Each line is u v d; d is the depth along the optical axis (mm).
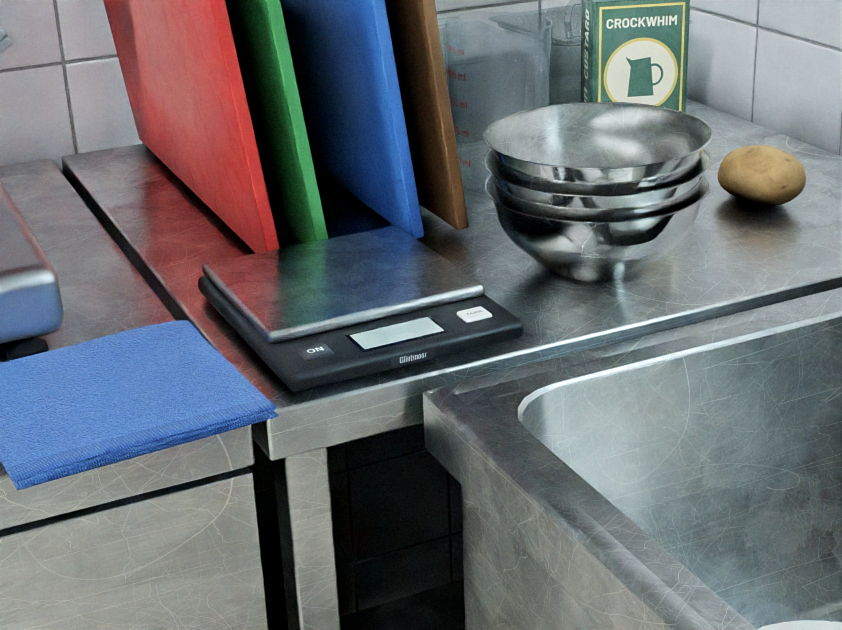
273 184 1262
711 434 1060
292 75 1130
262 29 1134
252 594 1008
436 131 1221
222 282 1103
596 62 1289
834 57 1448
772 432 1087
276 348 1008
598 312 1094
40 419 942
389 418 1005
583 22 1320
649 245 1097
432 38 1172
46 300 1031
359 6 1167
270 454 973
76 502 921
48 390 982
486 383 987
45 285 1027
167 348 1040
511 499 879
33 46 1499
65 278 1204
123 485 932
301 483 1020
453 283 1082
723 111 1642
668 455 1049
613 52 1286
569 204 1077
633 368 1008
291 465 1011
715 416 1056
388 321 1044
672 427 1041
